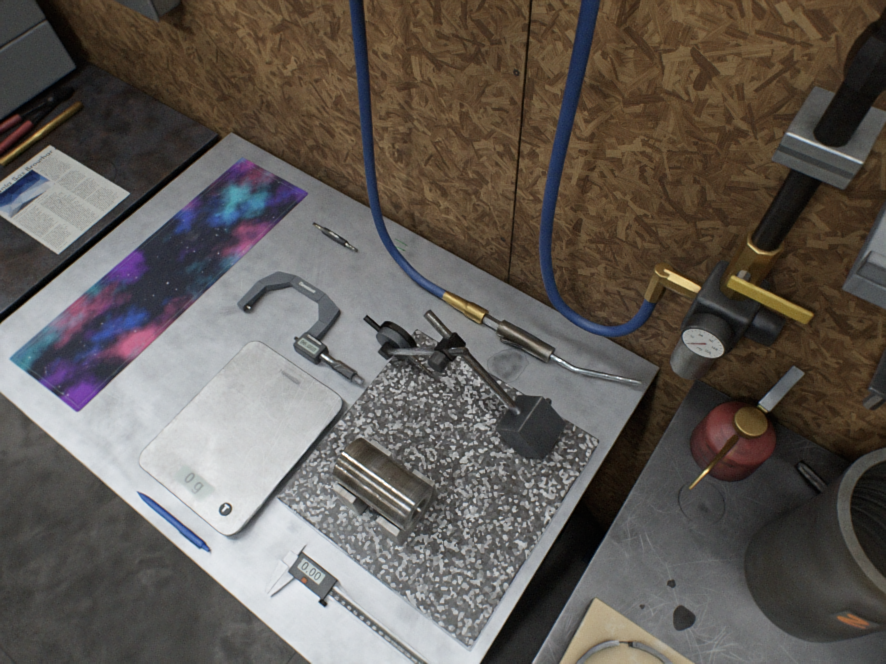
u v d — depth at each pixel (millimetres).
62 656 1589
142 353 1002
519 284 1030
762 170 616
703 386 916
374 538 787
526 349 963
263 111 1121
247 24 955
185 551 846
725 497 836
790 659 740
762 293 614
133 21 1165
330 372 972
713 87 583
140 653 1586
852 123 471
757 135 592
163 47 1169
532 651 1556
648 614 769
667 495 840
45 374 988
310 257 1084
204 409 927
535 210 869
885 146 530
